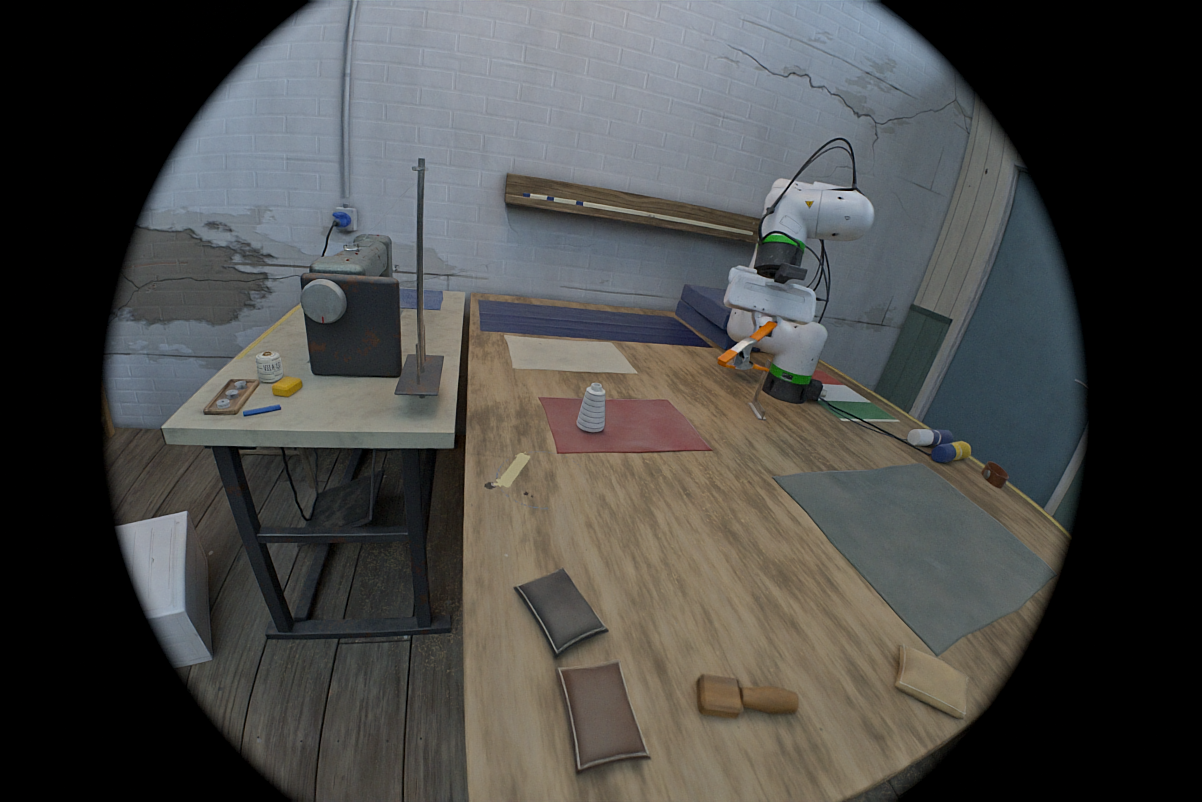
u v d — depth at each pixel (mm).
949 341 2403
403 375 962
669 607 602
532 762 399
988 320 2209
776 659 546
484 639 515
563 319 1773
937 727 460
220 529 1453
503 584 593
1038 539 868
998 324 2151
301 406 899
